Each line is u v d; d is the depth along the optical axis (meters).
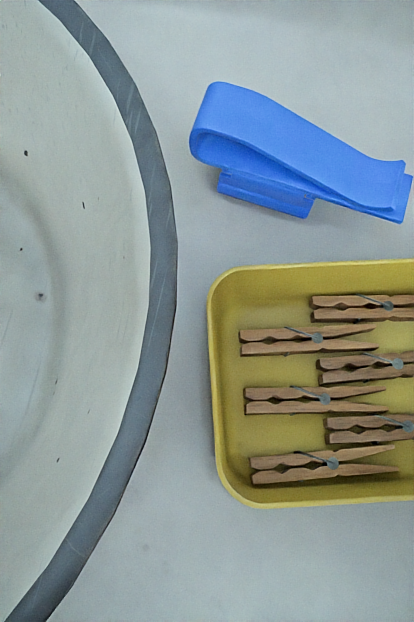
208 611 0.281
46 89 0.274
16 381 0.309
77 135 0.267
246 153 0.313
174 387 0.314
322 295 0.323
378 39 0.368
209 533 0.292
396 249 0.341
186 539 0.290
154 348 0.205
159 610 0.280
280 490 0.281
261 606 0.282
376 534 0.294
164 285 0.212
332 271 0.296
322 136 0.301
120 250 0.240
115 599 0.281
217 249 0.339
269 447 0.303
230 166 0.311
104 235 0.259
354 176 0.305
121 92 0.238
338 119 0.365
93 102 0.248
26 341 0.316
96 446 0.202
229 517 0.294
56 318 0.317
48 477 0.230
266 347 0.308
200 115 0.289
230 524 0.293
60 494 0.207
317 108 0.366
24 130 0.303
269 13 0.369
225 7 0.371
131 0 0.375
